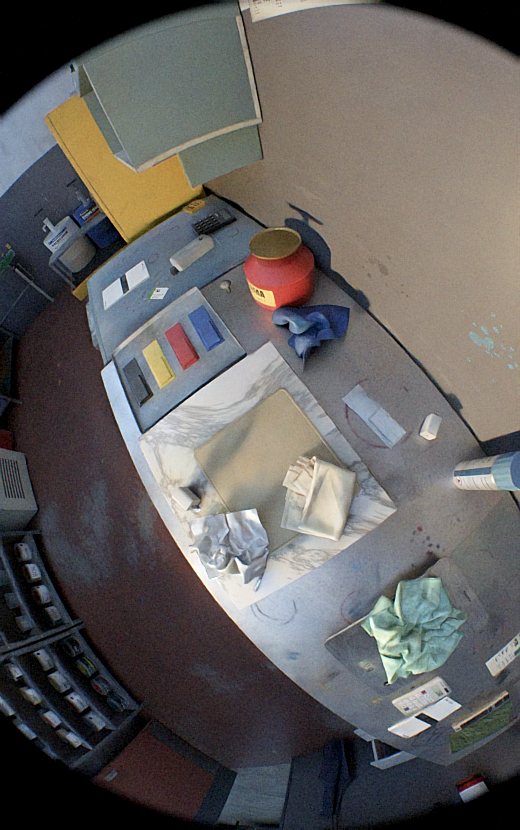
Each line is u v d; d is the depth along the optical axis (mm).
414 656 328
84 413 1627
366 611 447
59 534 1400
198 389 584
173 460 534
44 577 1173
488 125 90
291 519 480
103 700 780
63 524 1420
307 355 586
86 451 1549
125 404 606
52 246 1411
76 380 1715
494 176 146
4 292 1415
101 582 1298
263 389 556
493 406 418
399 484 511
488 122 86
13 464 1360
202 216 785
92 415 1614
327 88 168
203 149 340
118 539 1378
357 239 455
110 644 1151
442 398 547
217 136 323
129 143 217
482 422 477
